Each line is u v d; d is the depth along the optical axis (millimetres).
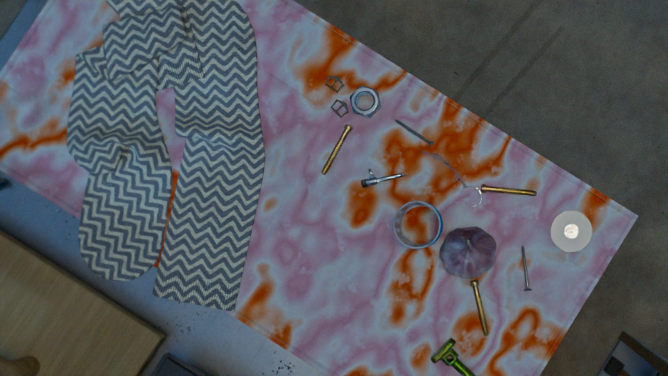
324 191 1001
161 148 999
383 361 991
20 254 963
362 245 998
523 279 994
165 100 1007
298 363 993
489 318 992
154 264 998
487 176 1001
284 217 1000
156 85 1004
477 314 993
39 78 1009
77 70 1007
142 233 997
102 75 1002
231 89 1005
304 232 999
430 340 992
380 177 1001
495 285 994
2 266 962
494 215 998
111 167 989
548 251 996
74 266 1000
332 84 1007
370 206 1000
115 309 959
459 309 993
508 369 989
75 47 1011
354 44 1009
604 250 996
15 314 959
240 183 1000
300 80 1008
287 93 1007
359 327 993
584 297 993
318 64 1008
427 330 992
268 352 993
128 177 996
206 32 1009
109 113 1005
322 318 994
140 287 998
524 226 998
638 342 1650
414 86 1006
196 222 998
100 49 995
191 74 1004
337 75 1008
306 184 1001
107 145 991
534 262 995
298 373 992
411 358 991
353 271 996
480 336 992
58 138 1006
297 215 1000
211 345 994
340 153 1003
